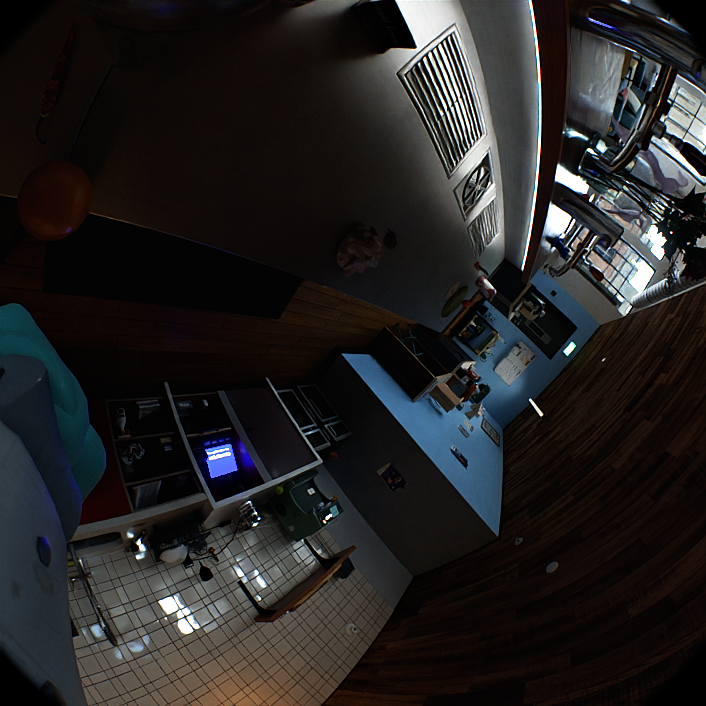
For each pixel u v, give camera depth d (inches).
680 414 30.82
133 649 19.02
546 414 136.53
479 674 21.04
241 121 8.19
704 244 64.89
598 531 33.65
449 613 47.25
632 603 12.33
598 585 21.66
